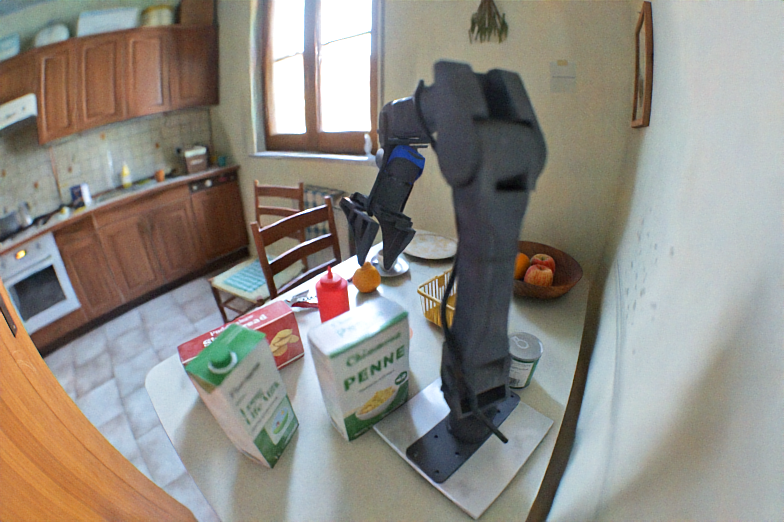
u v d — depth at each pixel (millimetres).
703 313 140
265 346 314
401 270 824
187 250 2019
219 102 2107
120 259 1547
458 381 331
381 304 379
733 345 92
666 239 264
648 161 413
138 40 1277
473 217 266
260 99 1861
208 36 1741
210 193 2041
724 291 117
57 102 926
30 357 248
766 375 56
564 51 752
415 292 748
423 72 1073
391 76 1159
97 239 1363
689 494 70
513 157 241
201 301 1918
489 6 791
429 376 500
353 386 336
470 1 841
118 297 1566
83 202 1298
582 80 761
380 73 1143
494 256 273
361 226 473
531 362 428
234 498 270
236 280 1349
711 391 98
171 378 438
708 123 158
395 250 529
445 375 351
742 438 55
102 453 358
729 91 111
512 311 671
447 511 282
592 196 890
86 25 859
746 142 97
